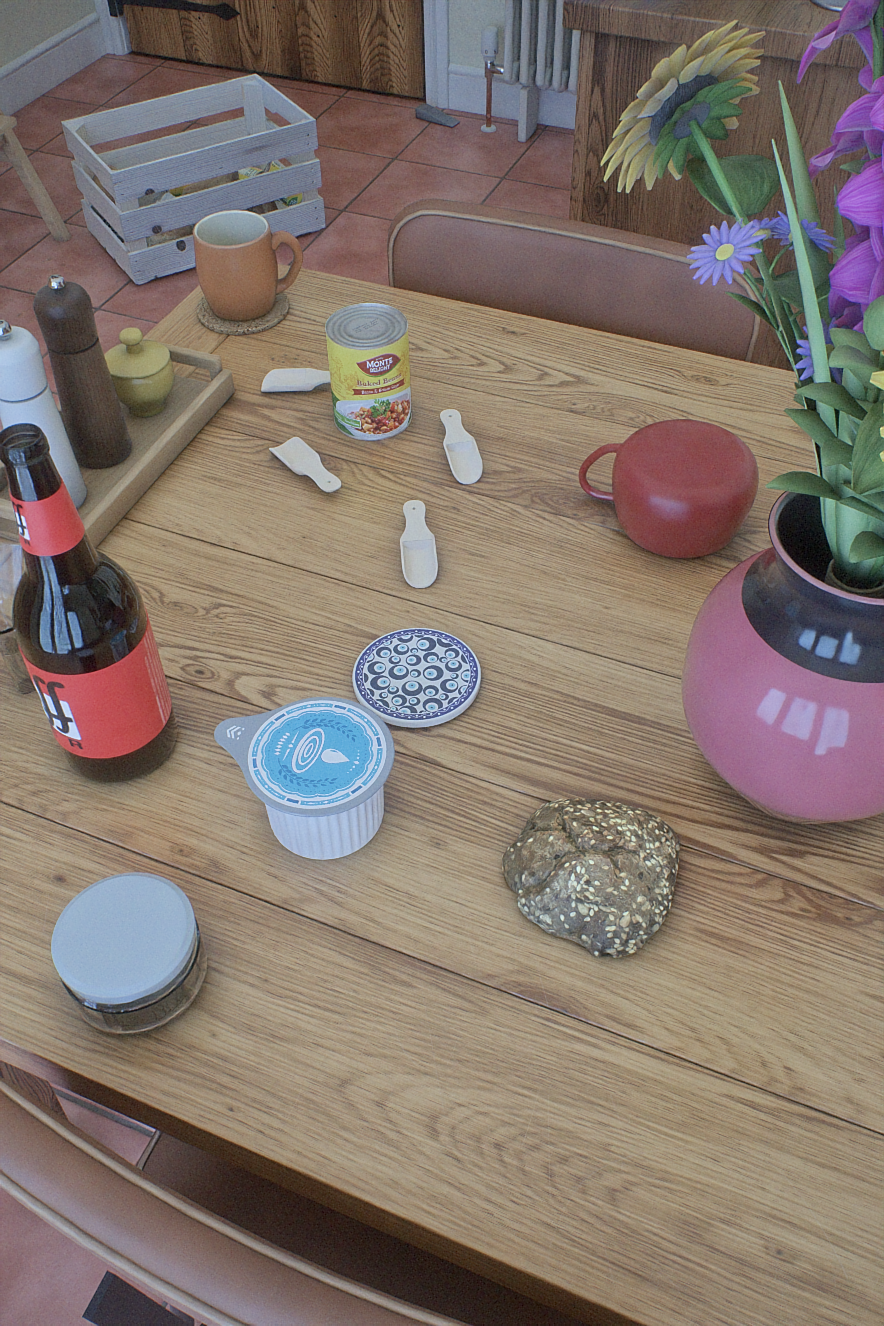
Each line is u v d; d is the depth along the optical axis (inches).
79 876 32.39
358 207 120.81
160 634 38.54
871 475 19.31
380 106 137.14
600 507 42.50
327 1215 37.33
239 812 33.75
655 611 38.93
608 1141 27.38
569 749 35.12
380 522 42.11
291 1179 27.66
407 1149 27.32
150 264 109.98
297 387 47.01
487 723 35.83
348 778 31.15
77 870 32.52
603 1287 25.31
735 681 29.28
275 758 31.63
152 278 110.97
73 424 42.62
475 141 130.63
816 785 29.25
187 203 108.18
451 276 53.37
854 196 21.42
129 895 29.33
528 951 30.68
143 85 142.05
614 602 39.24
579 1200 26.51
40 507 28.23
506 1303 35.55
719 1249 25.79
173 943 28.42
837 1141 27.31
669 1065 28.58
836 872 32.15
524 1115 27.81
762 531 41.51
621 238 50.13
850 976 30.08
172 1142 38.95
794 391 47.09
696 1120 27.68
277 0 136.27
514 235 51.52
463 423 45.97
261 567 40.62
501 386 47.59
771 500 42.62
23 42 136.40
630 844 30.96
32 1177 24.44
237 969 30.45
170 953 28.24
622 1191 26.63
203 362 46.54
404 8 131.16
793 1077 28.34
